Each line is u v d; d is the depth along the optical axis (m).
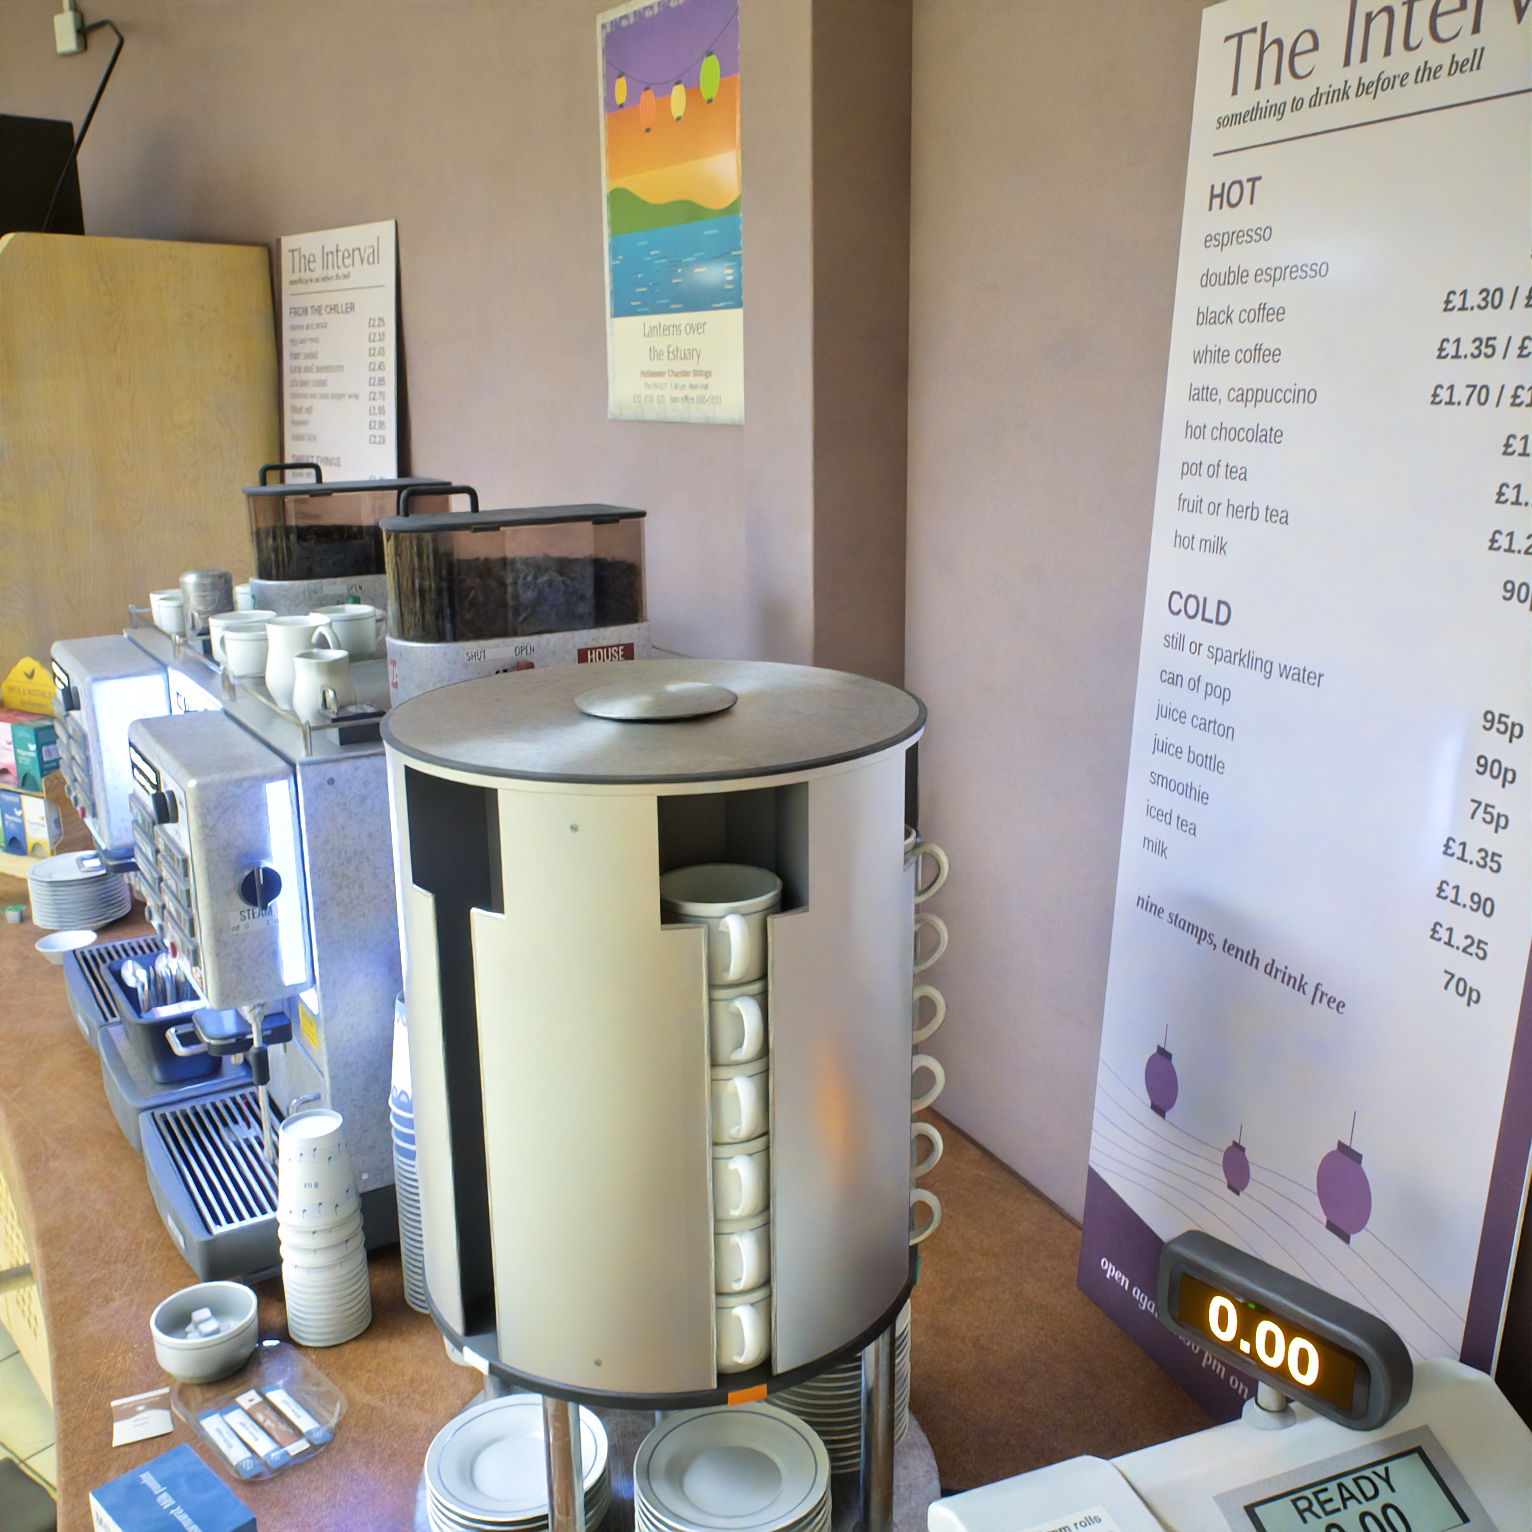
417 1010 1.007
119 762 1.925
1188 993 1.343
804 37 1.614
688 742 0.952
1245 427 1.238
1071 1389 1.380
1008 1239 1.621
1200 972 1.326
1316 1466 0.942
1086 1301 1.511
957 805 1.772
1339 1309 0.932
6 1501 2.306
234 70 3.213
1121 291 1.408
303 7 2.990
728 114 2.010
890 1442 1.114
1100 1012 1.569
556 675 1.168
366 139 2.909
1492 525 1.013
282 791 1.430
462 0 2.581
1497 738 1.018
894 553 1.795
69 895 2.532
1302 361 1.173
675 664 1.207
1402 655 1.093
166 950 1.973
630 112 2.220
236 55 3.197
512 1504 1.104
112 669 1.920
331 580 2.113
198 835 1.400
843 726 0.990
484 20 2.537
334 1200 1.427
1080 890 1.577
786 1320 0.987
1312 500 1.170
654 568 2.373
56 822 2.779
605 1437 1.167
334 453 3.131
